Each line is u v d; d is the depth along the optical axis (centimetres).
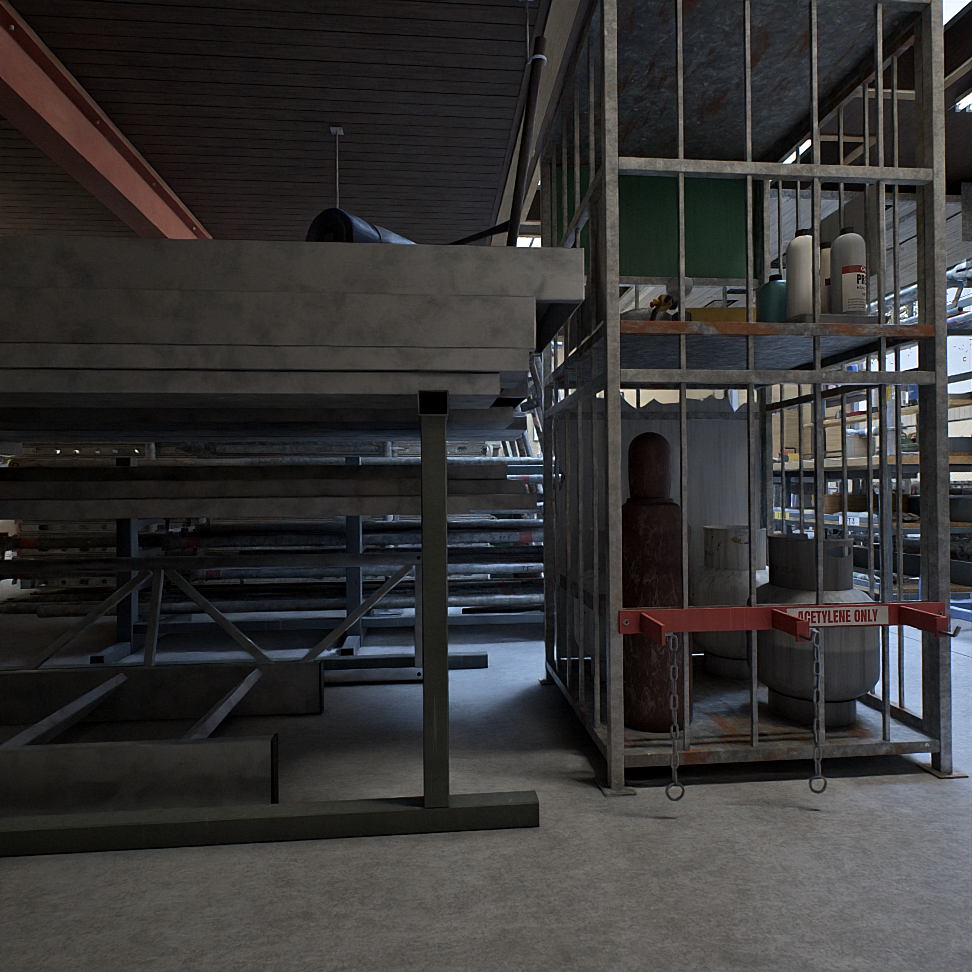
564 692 186.1
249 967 88.1
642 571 152.0
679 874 108.3
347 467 195.7
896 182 146.1
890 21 155.1
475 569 283.2
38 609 261.7
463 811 122.4
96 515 149.1
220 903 101.7
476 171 356.8
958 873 107.9
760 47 163.9
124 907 101.0
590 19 150.3
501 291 131.3
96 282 124.6
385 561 225.4
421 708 191.0
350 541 265.1
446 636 122.3
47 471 186.5
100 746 127.7
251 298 124.5
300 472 194.2
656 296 809.5
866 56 167.7
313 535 283.9
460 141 325.9
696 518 219.7
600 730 152.3
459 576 424.8
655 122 197.3
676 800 125.8
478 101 292.2
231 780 129.7
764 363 187.9
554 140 201.0
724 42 161.9
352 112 300.1
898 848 115.4
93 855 115.5
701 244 222.5
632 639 153.4
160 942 93.1
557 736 168.6
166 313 123.0
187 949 91.6
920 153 149.3
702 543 219.9
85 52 257.2
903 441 386.1
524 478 285.4
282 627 263.4
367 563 225.1
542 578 333.0
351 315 126.2
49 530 402.0
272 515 152.7
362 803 123.6
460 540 287.9
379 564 225.8
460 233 443.7
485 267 131.1
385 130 315.3
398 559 225.9
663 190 221.4
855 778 143.0
